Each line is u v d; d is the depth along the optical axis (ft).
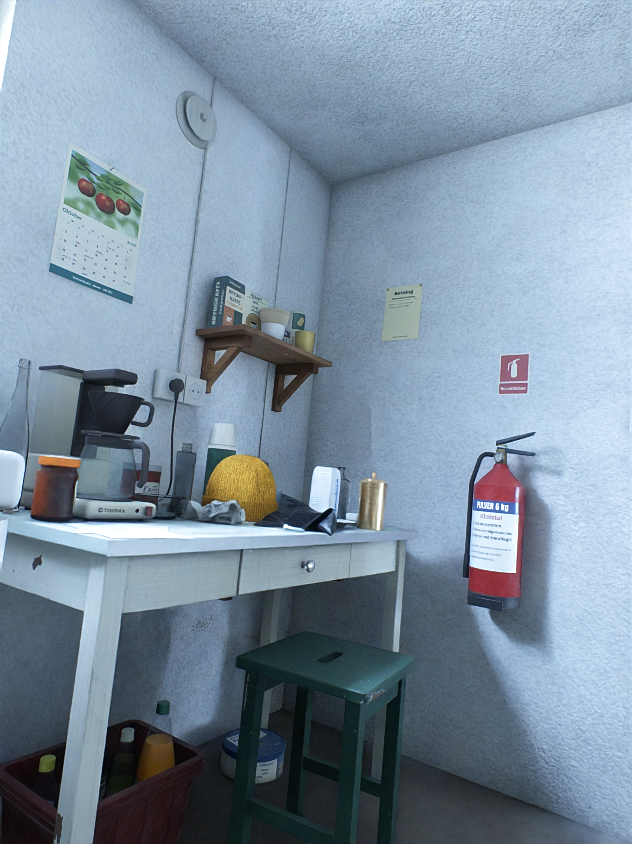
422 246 6.790
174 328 5.468
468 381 6.211
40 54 4.335
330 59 5.472
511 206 6.227
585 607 5.241
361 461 6.830
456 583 5.957
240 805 3.913
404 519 6.400
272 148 6.679
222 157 5.987
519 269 6.071
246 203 6.310
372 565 5.197
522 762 5.349
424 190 6.890
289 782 4.624
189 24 5.206
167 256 5.387
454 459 6.170
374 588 6.485
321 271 7.568
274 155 6.711
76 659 4.645
